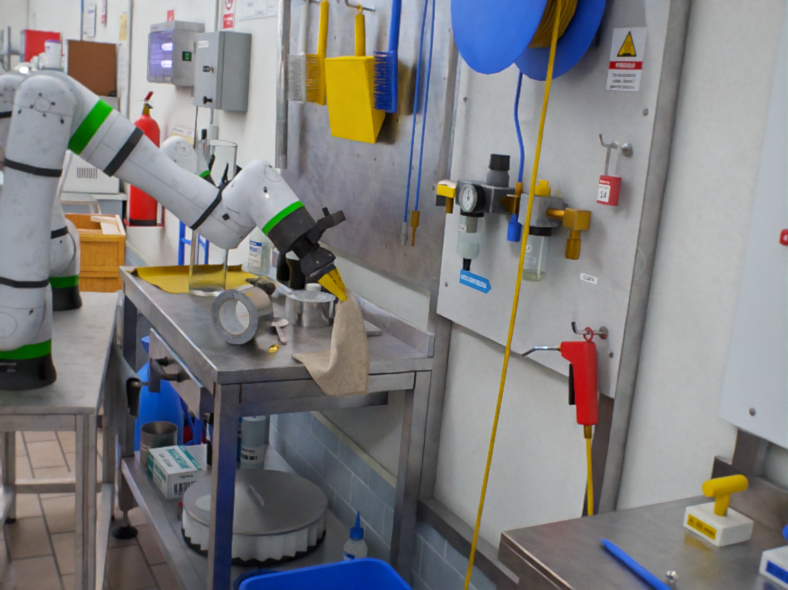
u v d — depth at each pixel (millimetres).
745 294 1212
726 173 1280
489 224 1747
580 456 1585
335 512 2544
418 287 2097
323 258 1849
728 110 1273
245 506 2259
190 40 3637
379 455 2299
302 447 2759
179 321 2061
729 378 1240
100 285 3721
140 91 4774
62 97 1578
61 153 1615
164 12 4267
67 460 3278
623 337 1420
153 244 4557
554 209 1492
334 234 2412
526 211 1524
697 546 1124
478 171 1778
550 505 1665
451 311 1881
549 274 1582
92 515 1818
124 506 2744
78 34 6723
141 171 1815
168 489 2445
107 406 2584
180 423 3048
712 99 1299
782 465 1203
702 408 1330
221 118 3465
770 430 1179
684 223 1354
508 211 1590
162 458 2534
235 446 1788
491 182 1629
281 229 1813
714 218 1302
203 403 1862
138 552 2680
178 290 2368
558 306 1561
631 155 1390
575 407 1595
